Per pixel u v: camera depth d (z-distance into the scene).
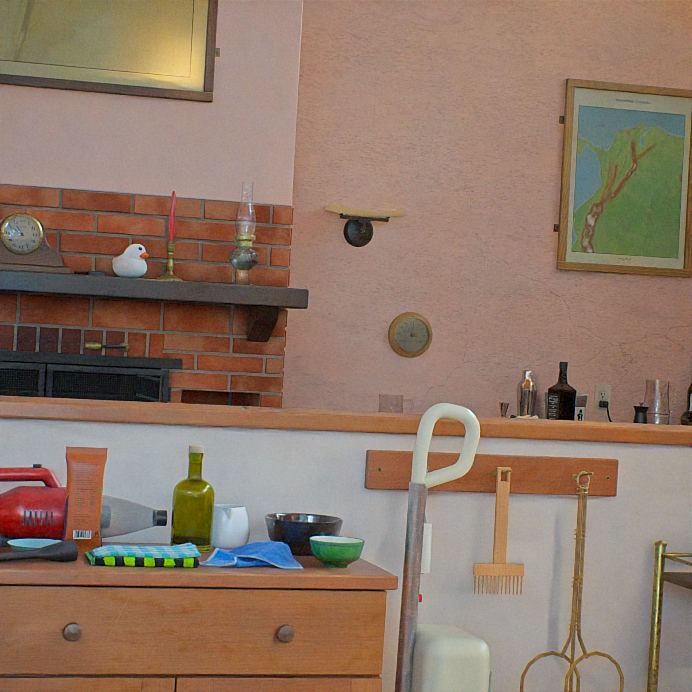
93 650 3.080
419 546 3.343
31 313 6.108
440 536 3.679
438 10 7.121
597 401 7.350
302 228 6.988
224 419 3.523
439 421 3.649
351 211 6.908
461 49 7.153
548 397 6.878
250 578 3.140
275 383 6.355
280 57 6.336
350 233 7.017
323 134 7.002
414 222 7.115
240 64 6.296
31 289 5.914
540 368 7.282
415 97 7.104
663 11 7.395
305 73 6.975
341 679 3.206
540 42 7.246
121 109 6.183
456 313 7.175
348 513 3.622
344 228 7.027
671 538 3.825
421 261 7.128
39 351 6.120
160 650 3.112
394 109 7.080
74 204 6.140
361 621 3.214
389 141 7.078
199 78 6.247
